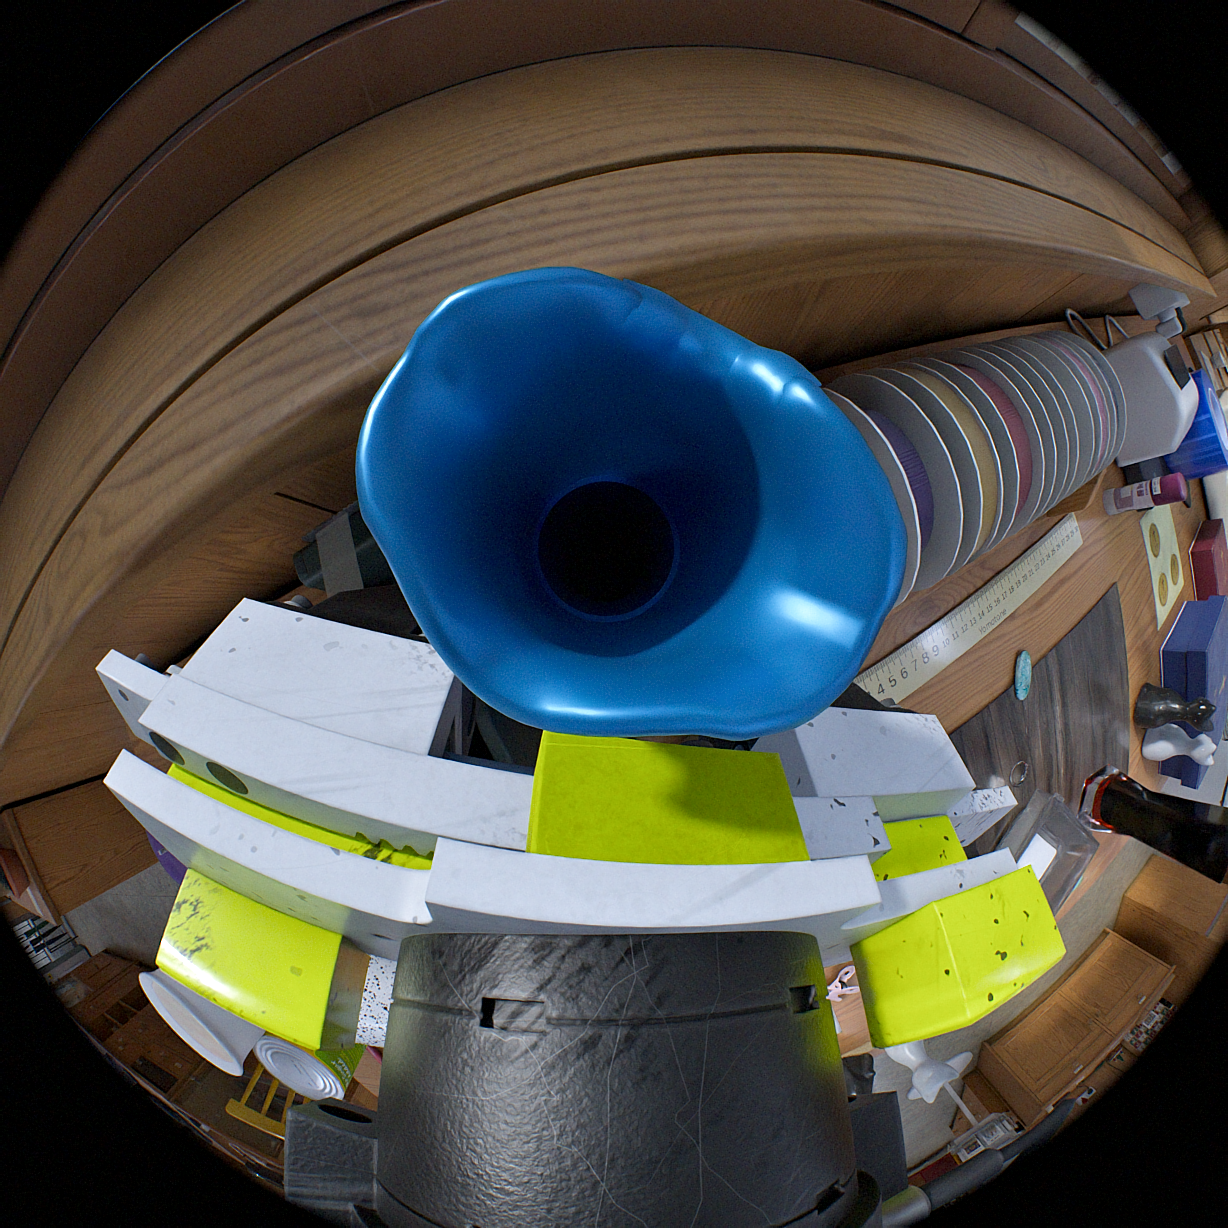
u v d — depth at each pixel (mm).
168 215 59
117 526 73
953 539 138
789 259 87
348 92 62
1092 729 249
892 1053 193
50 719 166
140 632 182
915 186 82
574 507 72
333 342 76
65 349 61
